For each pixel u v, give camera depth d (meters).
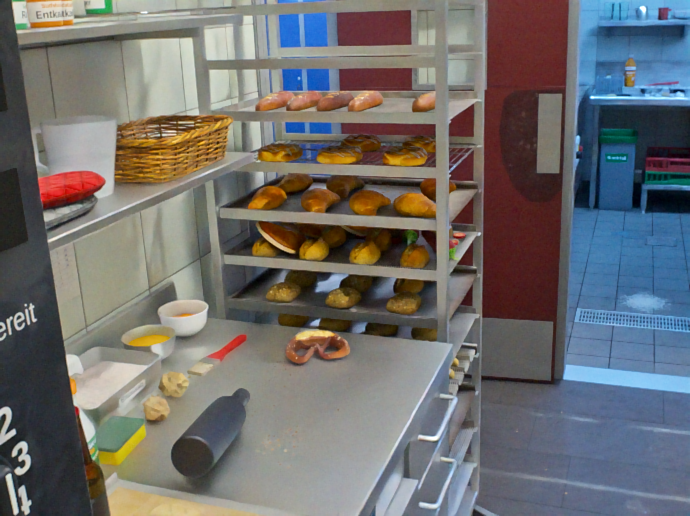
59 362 0.368
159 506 1.228
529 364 3.526
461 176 3.353
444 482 1.886
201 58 1.933
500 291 3.461
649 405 3.312
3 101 0.323
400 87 3.307
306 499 1.280
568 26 3.127
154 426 1.522
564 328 3.505
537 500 2.727
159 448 1.445
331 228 2.196
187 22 1.541
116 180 1.594
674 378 3.530
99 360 1.736
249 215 2.042
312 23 6.752
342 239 2.194
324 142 2.346
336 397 1.606
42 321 0.355
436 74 1.751
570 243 3.409
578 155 4.341
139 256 1.919
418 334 2.168
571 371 3.643
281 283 2.166
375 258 2.037
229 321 2.011
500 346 3.536
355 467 1.363
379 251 2.057
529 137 3.233
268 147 2.109
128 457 1.419
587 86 6.511
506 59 3.164
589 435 3.112
